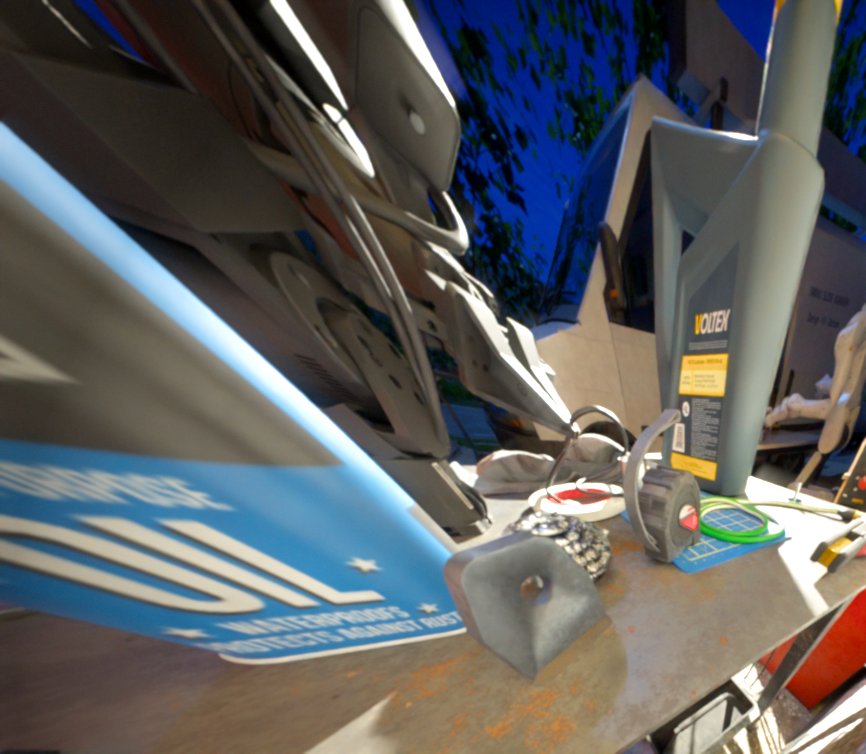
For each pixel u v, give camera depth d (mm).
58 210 73
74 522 88
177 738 105
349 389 175
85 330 74
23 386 74
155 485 85
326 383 174
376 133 181
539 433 1908
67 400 76
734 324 262
